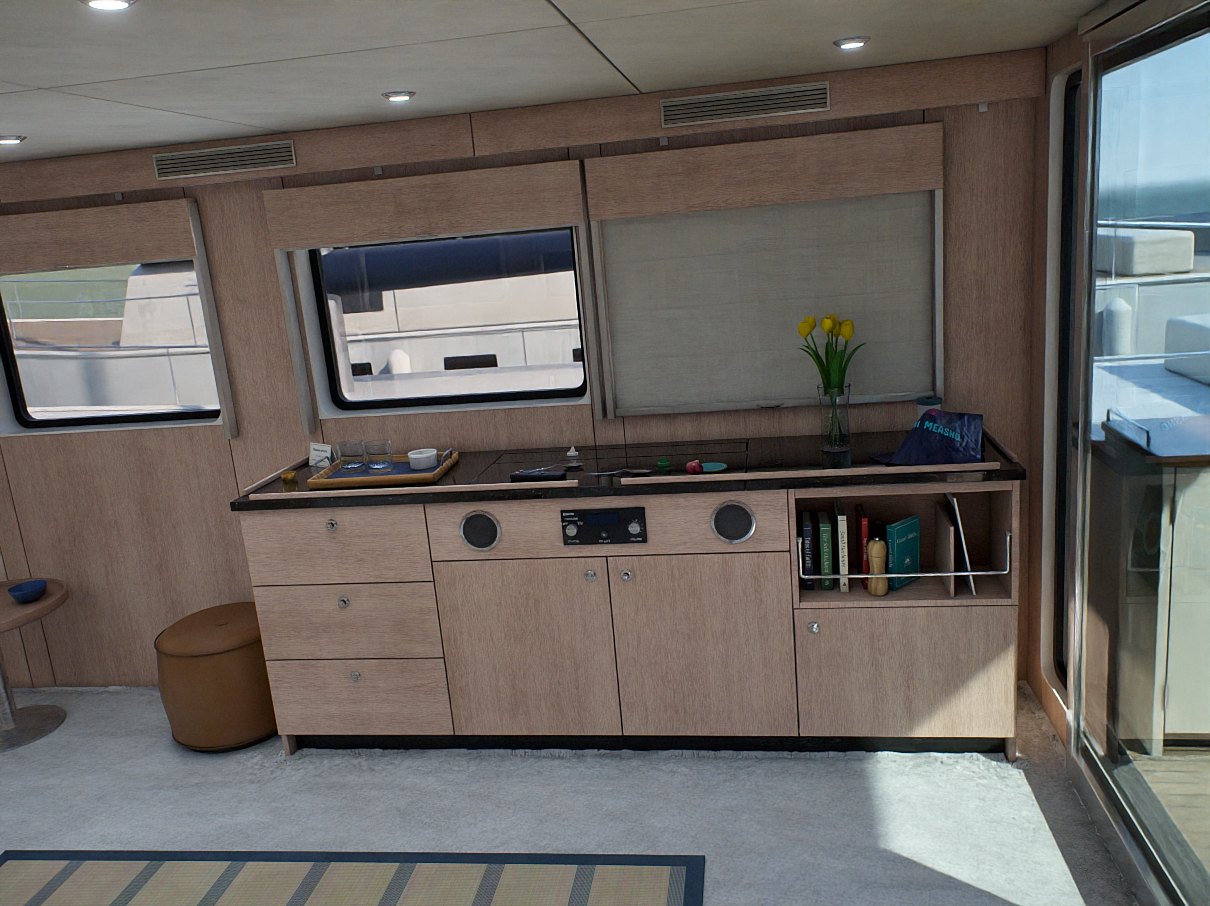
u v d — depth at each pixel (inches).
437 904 90.75
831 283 114.09
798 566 113.50
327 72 79.89
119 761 122.93
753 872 91.56
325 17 61.27
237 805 110.57
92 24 58.30
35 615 126.32
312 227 120.47
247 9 57.74
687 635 106.95
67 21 57.17
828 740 110.04
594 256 116.29
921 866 90.42
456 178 116.21
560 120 110.95
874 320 114.24
